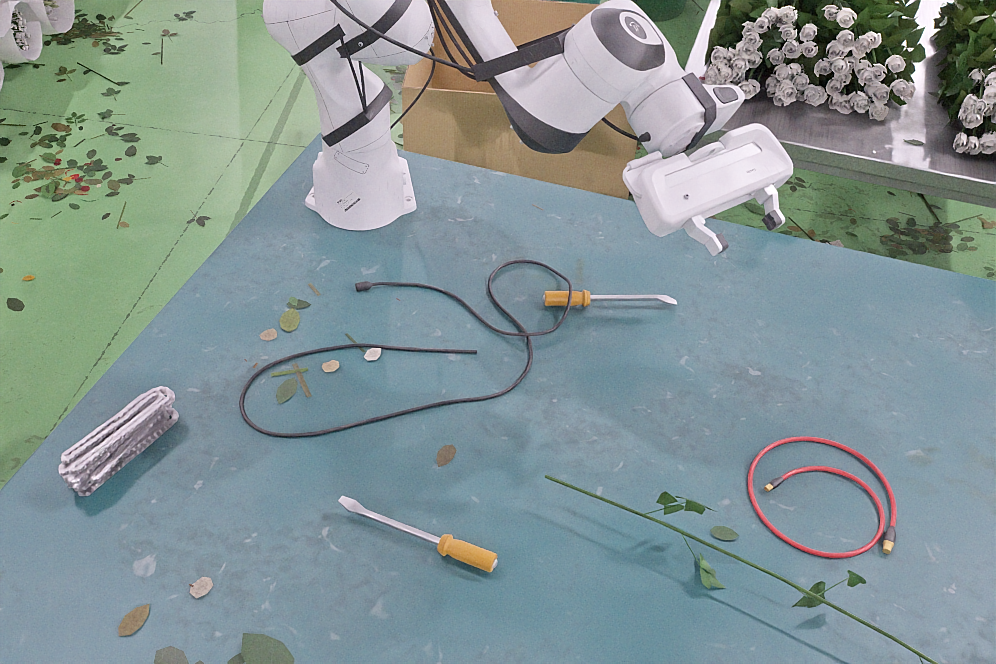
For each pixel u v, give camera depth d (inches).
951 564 45.50
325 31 53.81
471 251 61.30
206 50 142.74
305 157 68.32
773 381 53.93
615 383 53.27
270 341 54.51
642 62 40.55
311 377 52.60
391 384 52.47
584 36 40.31
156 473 47.37
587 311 57.57
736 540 45.97
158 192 116.19
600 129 95.03
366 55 54.38
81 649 40.48
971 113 69.54
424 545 45.00
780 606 43.45
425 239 62.00
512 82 42.67
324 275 58.94
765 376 54.19
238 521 45.52
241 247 60.58
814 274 61.11
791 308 58.59
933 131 73.24
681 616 42.86
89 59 139.23
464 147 97.57
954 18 81.68
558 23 110.78
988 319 58.64
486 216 64.11
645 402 52.32
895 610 43.56
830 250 63.03
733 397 52.88
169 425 48.74
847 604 43.67
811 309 58.60
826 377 54.35
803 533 46.44
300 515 45.92
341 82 56.67
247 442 49.06
